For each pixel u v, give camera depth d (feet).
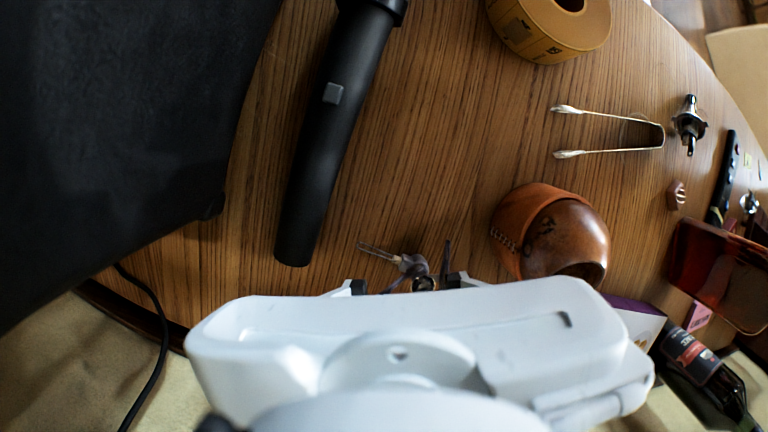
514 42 0.588
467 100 0.670
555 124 0.679
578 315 0.318
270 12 0.535
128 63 0.239
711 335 0.944
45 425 0.215
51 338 0.488
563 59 0.571
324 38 0.635
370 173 0.711
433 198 0.725
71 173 0.202
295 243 0.645
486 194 0.722
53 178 0.174
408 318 0.399
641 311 0.689
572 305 0.347
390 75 0.658
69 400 0.357
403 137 0.692
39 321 0.499
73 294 0.742
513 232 0.611
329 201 0.726
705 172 0.697
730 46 2.132
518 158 0.701
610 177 0.710
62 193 0.193
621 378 0.223
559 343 0.273
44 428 0.204
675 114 0.652
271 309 0.456
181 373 0.714
